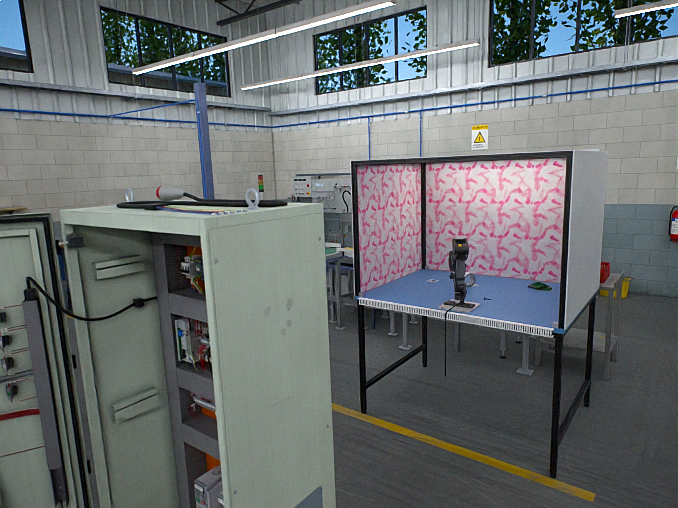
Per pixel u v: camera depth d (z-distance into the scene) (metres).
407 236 3.938
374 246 3.545
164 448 2.033
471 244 3.905
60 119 6.737
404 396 3.784
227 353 1.233
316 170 9.435
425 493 2.661
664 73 5.859
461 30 7.263
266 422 1.369
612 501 2.553
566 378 3.999
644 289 6.359
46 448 1.683
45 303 1.636
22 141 6.393
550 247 3.539
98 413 1.770
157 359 1.972
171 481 2.075
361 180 3.342
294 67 9.308
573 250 2.575
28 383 1.668
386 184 3.611
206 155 5.977
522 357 4.458
